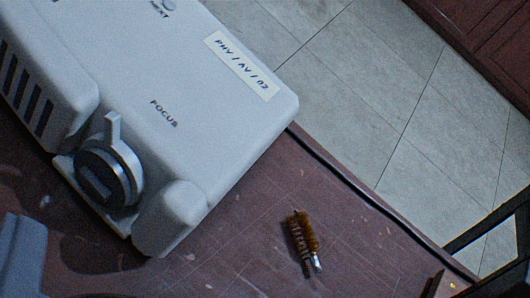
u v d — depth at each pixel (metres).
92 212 0.418
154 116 0.422
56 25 0.416
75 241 0.384
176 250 0.446
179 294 0.412
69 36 0.418
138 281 0.396
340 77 2.575
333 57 2.662
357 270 0.561
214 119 0.463
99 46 0.434
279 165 0.614
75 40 0.420
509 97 3.607
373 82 2.724
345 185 0.657
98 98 0.406
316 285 0.512
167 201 0.377
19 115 0.407
